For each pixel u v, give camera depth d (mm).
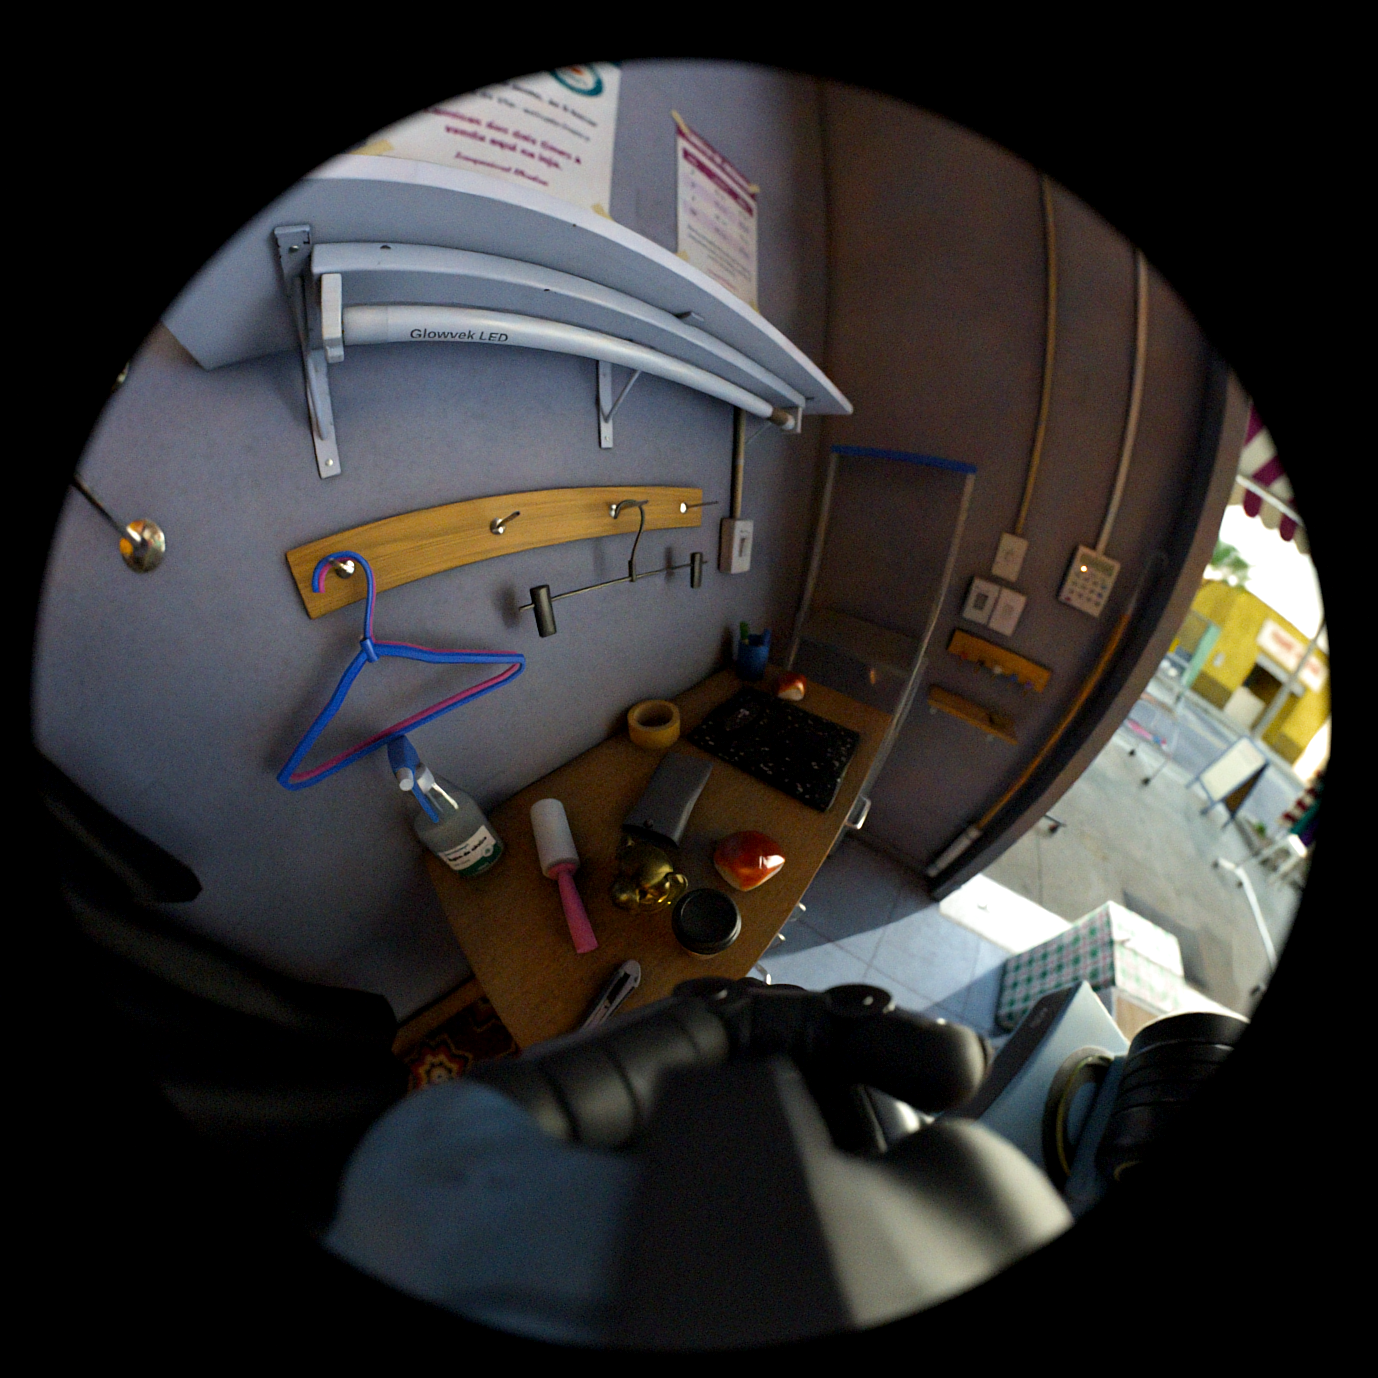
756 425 527
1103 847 932
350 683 207
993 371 326
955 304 274
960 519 516
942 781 922
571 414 294
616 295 144
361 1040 193
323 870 256
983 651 676
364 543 200
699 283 138
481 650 326
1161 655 264
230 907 141
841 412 421
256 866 177
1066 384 222
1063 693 539
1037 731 626
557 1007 246
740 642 743
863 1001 56
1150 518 216
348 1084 116
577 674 496
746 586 763
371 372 128
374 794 301
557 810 417
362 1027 206
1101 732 429
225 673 132
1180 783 1041
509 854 397
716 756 570
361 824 294
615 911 345
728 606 740
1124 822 1000
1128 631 351
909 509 669
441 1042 389
